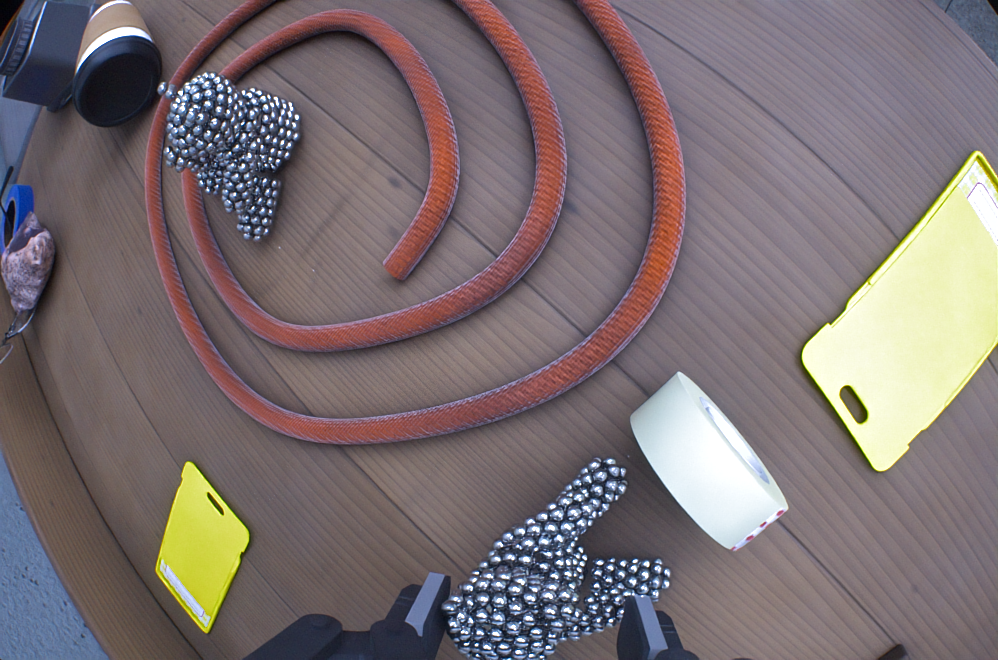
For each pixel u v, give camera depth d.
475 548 0.214
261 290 0.238
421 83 0.192
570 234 0.191
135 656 0.253
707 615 0.186
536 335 0.198
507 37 0.180
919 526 0.154
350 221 0.219
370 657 0.116
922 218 0.145
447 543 0.218
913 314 0.149
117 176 0.279
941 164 0.141
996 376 0.139
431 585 0.154
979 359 0.139
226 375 0.239
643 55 0.167
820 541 0.170
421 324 0.201
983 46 0.676
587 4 0.169
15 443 0.286
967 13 0.673
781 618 0.176
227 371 0.241
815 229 0.163
